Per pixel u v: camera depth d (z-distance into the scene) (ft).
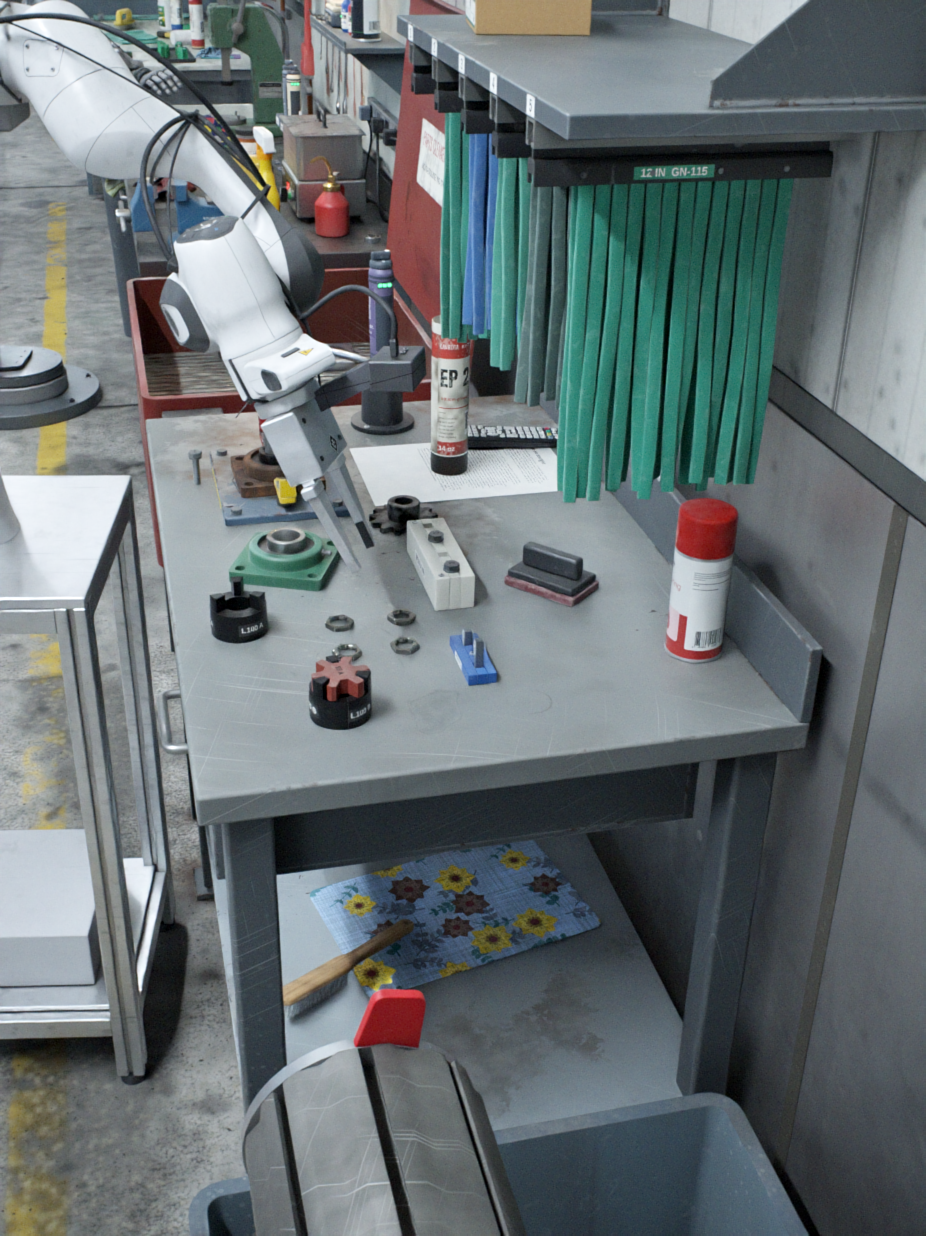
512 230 4.894
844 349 4.553
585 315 4.236
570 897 6.955
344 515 6.274
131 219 10.166
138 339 8.598
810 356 4.781
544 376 4.816
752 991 5.814
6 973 7.089
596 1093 5.883
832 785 4.936
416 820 4.978
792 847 5.303
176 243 4.718
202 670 5.114
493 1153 2.966
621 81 4.132
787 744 4.914
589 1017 6.261
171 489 6.503
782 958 5.491
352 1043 2.995
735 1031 6.038
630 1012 6.292
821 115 3.790
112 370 16.681
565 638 5.368
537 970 6.513
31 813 9.192
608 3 5.618
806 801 5.149
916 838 4.417
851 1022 4.974
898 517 4.323
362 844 4.971
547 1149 5.318
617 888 7.446
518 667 5.175
